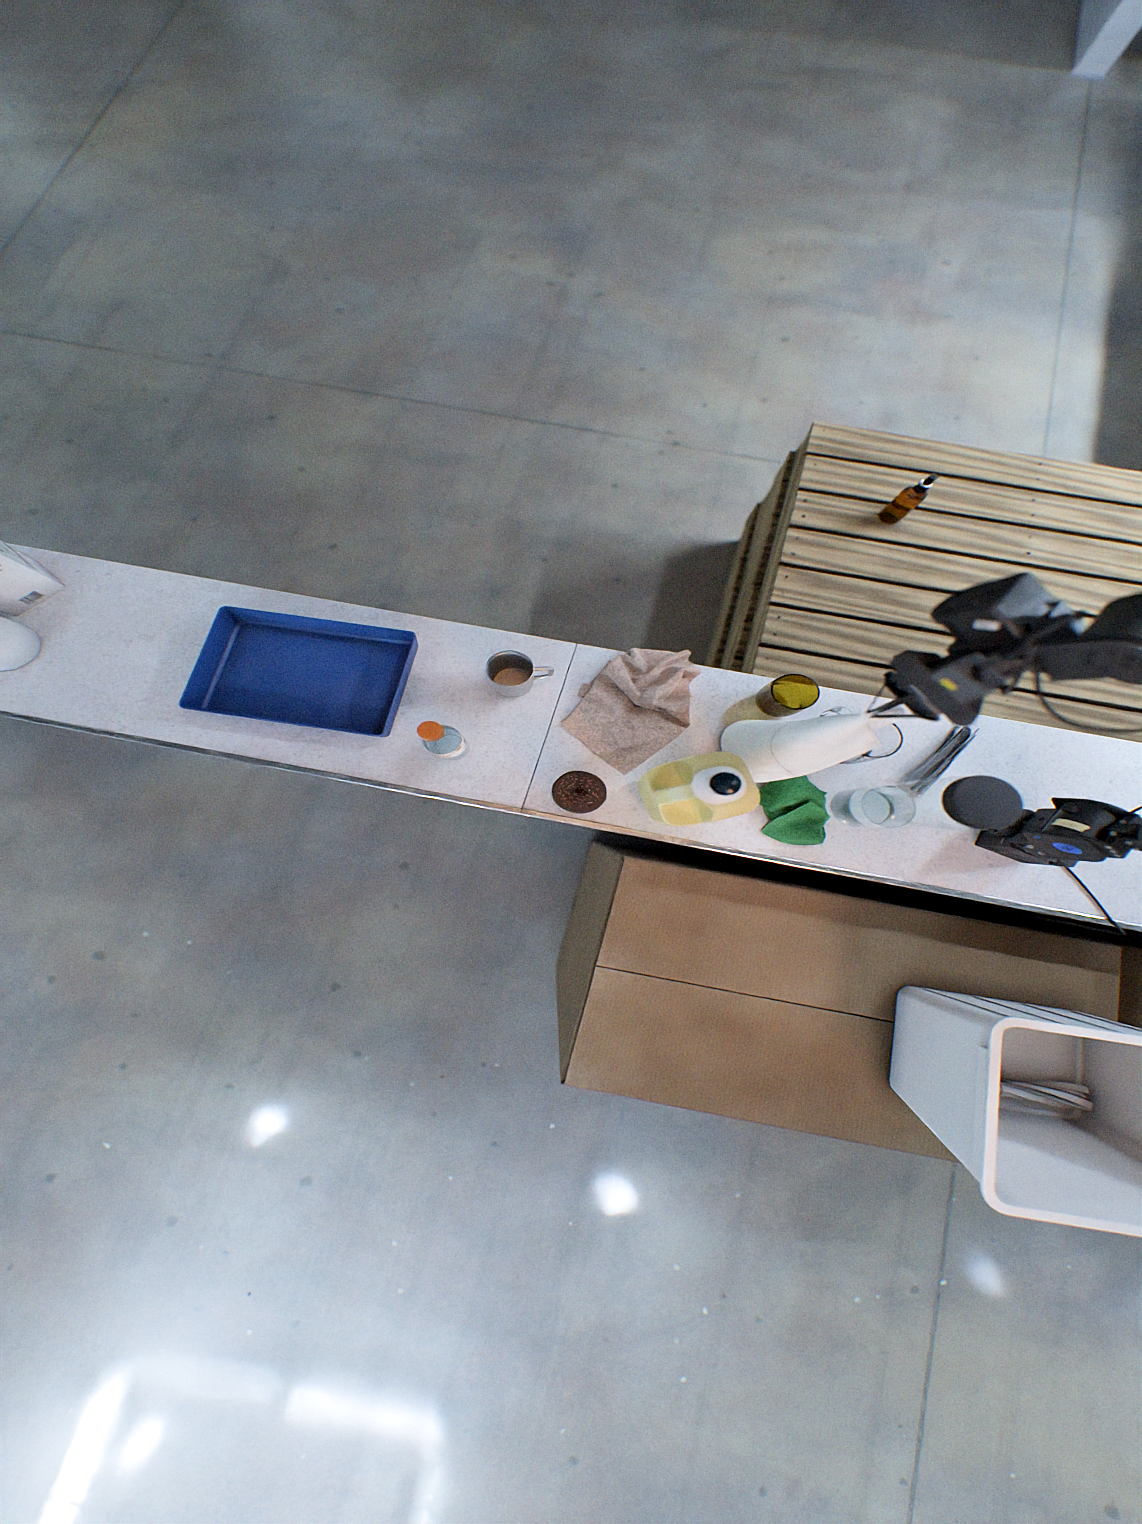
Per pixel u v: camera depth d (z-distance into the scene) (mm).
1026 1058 917
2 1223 1485
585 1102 1561
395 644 922
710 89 2528
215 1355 1421
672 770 744
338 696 900
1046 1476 1374
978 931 966
